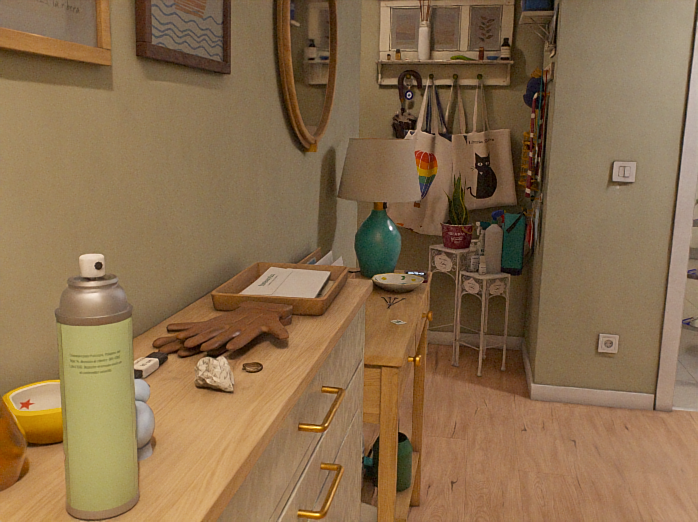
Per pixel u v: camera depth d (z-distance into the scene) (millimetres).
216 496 555
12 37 662
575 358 3278
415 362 1653
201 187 1165
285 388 782
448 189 3837
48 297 763
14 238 703
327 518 1064
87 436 505
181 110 1073
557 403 3304
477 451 2798
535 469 2661
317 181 1995
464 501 2424
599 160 3101
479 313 4103
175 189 1066
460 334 4135
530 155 3429
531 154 3406
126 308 513
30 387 677
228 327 931
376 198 2039
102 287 498
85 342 492
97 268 501
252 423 689
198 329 920
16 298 711
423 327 2267
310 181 1913
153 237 1002
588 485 2551
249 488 677
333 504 1108
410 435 2930
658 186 3075
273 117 1544
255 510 700
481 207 3880
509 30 3775
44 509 532
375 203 2157
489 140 3856
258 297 1077
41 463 603
